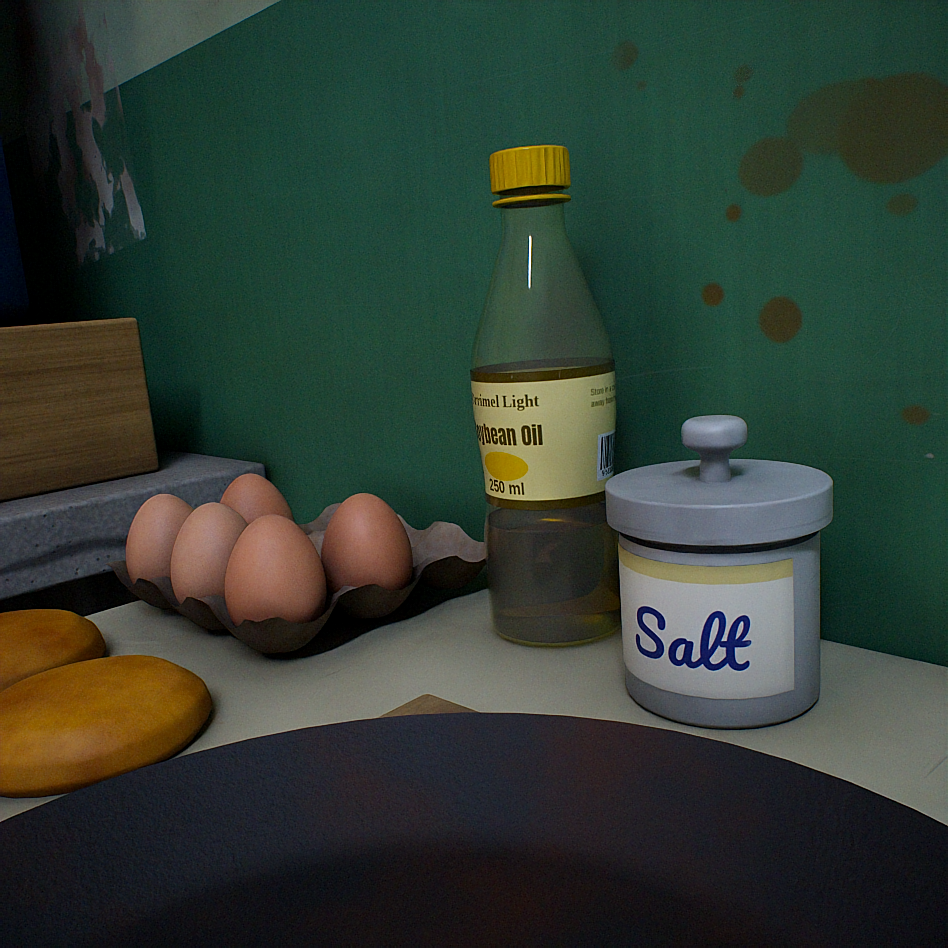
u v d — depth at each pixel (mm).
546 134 425
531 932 189
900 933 170
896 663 339
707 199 373
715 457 308
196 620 411
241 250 632
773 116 346
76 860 207
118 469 630
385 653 387
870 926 174
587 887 201
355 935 192
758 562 286
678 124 375
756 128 352
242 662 390
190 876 212
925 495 333
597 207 412
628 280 408
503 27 431
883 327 332
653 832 210
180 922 200
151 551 437
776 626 291
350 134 525
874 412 341
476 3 440
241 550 374
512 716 241
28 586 547
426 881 208
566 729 235
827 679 330
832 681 328
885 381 335
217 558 403
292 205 579
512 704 330
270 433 651
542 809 222
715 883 196
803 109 338
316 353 591
